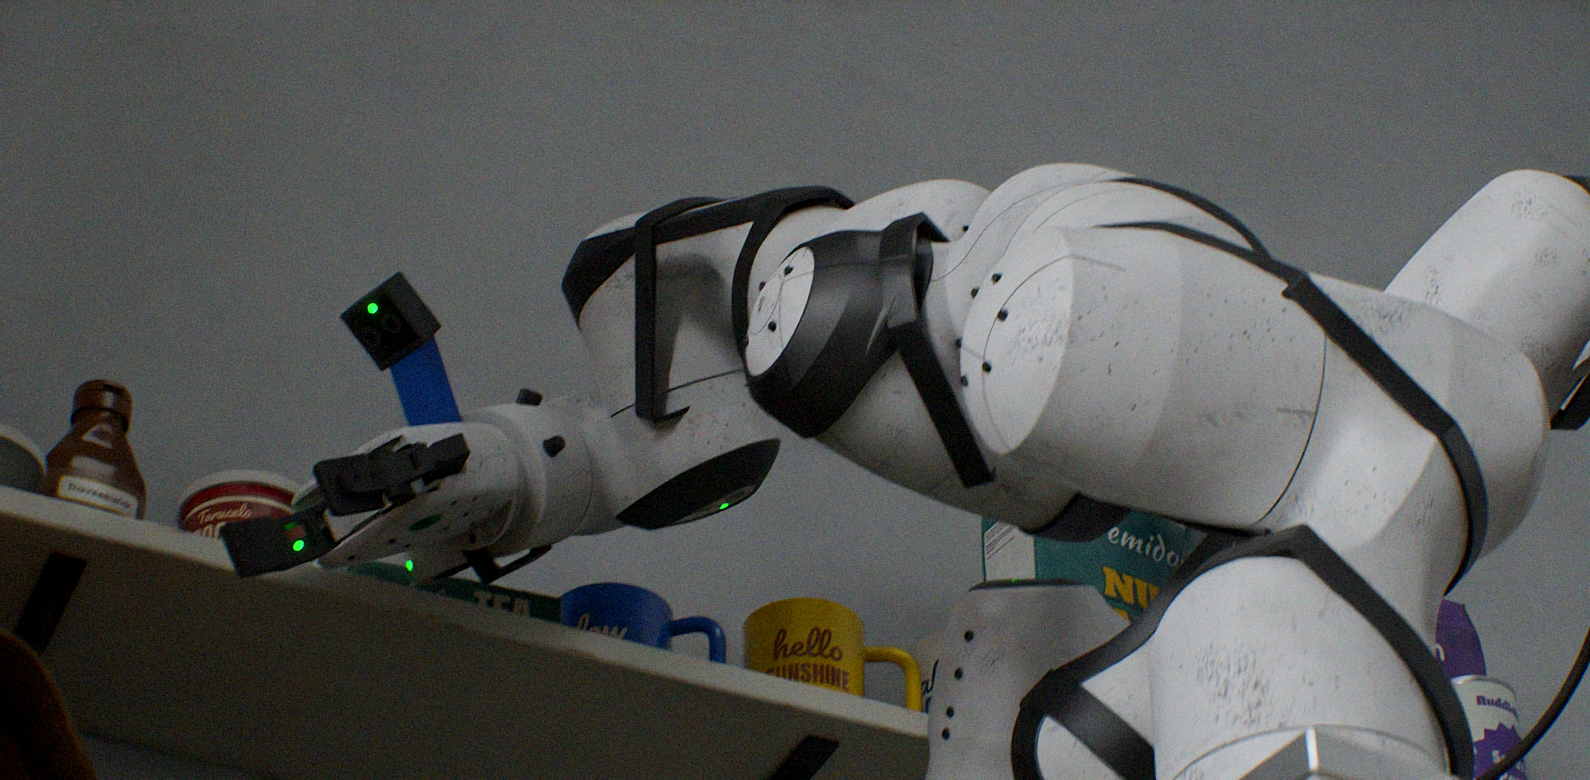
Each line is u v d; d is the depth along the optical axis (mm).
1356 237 2953
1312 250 2917
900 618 2487
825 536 2501
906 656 2251
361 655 2072
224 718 2127
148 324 2347
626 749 2158
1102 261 1348
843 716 2133
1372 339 1367
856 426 1664
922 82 2826
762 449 2050
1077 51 2933
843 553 2499
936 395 1646
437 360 2042
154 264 2379
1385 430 1353
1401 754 1250
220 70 2506
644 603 2213
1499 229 1739
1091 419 1340
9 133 2389
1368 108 3063
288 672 2086
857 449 1678
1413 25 3163
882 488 2552
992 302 1361
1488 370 1392
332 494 1871
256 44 2536
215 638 2056
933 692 1866
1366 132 3042
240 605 2028
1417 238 2988
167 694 2105
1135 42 2974
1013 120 2847
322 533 1963
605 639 2088
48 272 2335
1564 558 2834
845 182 2719
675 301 2041
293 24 2563
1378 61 3109
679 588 2416
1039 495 1691
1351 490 1339
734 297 1894
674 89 2697
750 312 1885
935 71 2840
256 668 2082
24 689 1811
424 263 2485
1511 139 3129
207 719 2128
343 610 2033
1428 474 1342
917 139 2784
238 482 2094
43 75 2431
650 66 2700
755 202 1907
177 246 2396
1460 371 1382
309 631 2051
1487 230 1743
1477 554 1383
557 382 2475
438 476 1955
